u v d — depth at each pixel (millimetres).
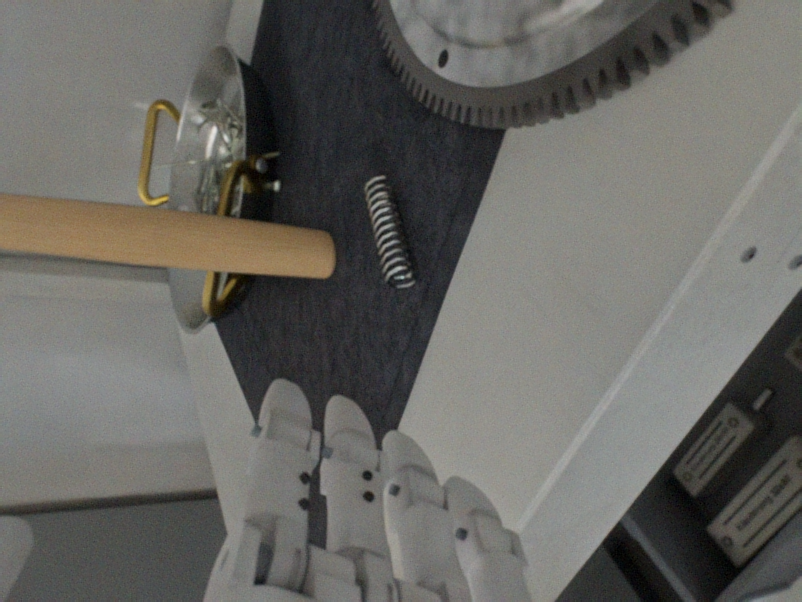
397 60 326
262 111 479
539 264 253
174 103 698
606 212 226
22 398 846
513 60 253
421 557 151
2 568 124
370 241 361
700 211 195
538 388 249
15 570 129
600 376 224
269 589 112
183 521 1023
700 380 238
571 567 298
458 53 283
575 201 238
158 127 707
